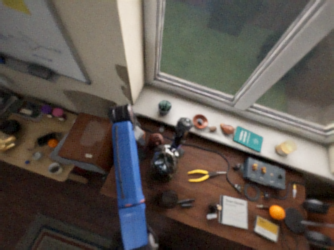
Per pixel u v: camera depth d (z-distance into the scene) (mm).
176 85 955
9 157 1102
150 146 801
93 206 1463
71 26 570
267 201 839
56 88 1048
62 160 1133
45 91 1147
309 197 1310
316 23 493
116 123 591
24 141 1161
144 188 792
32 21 591
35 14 559
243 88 834
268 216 807
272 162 1006
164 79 952
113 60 654
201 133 900
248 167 861
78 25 557
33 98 1356
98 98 987
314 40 533
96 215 1435
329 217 889
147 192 786
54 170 1101
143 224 502
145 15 635
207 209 786
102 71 740
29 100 1307
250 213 803
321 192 1182
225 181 858
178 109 952
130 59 662
